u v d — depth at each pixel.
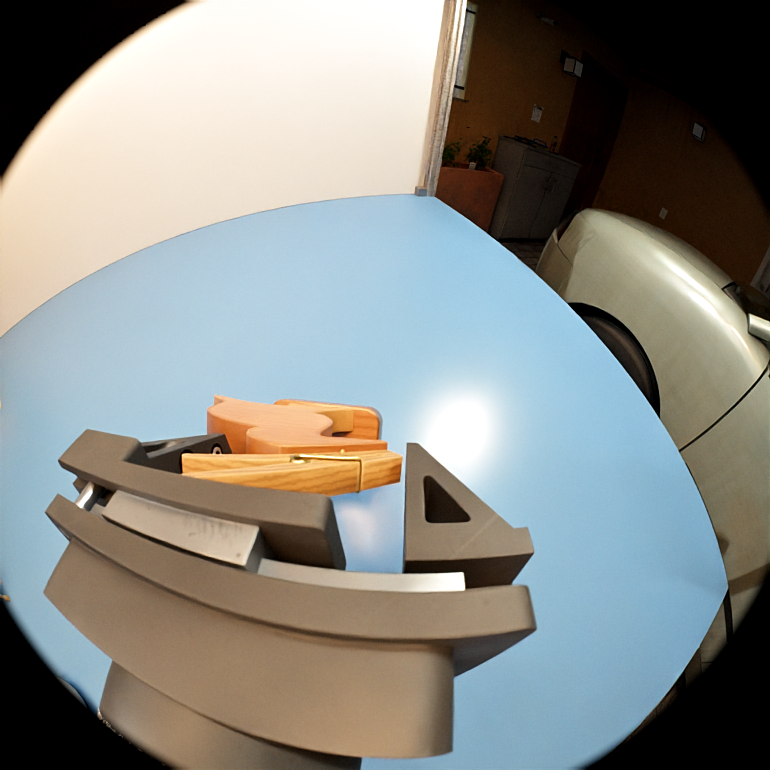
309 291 0.471
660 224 1.730
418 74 0.469
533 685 0.171
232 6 0.156
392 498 0.294
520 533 0.065
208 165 0.502
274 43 0.300
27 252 0.322
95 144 0.278
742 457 0.337
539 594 0.235
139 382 0.346
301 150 0.575
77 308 0.439
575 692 0.153
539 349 0.438
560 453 0.334
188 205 0.557
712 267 0.530
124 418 0.311
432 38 0.369
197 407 0.334
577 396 0.389
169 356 0.376
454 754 0.123
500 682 0.179
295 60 0.361
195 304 0.443
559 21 0.567
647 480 0.311
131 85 0.215
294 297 0.461
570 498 0.299
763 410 0.269
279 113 0.470
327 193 0.706
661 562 0.236
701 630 0.139
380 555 0.260
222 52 0.269
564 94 1.262
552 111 1.423
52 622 0.115
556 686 0.165
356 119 0.550
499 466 0.321
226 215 0.633
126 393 0.333
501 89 1.249
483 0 0.542
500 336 0.445
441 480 0.085
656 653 0.151
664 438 0.355
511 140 1.516
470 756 0.118
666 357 0.576
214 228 0.616
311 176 0.647
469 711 0.160
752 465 0.297
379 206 0.709
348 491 0.092
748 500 0.293
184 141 0.420
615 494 0.301
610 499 0.297
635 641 0.176
